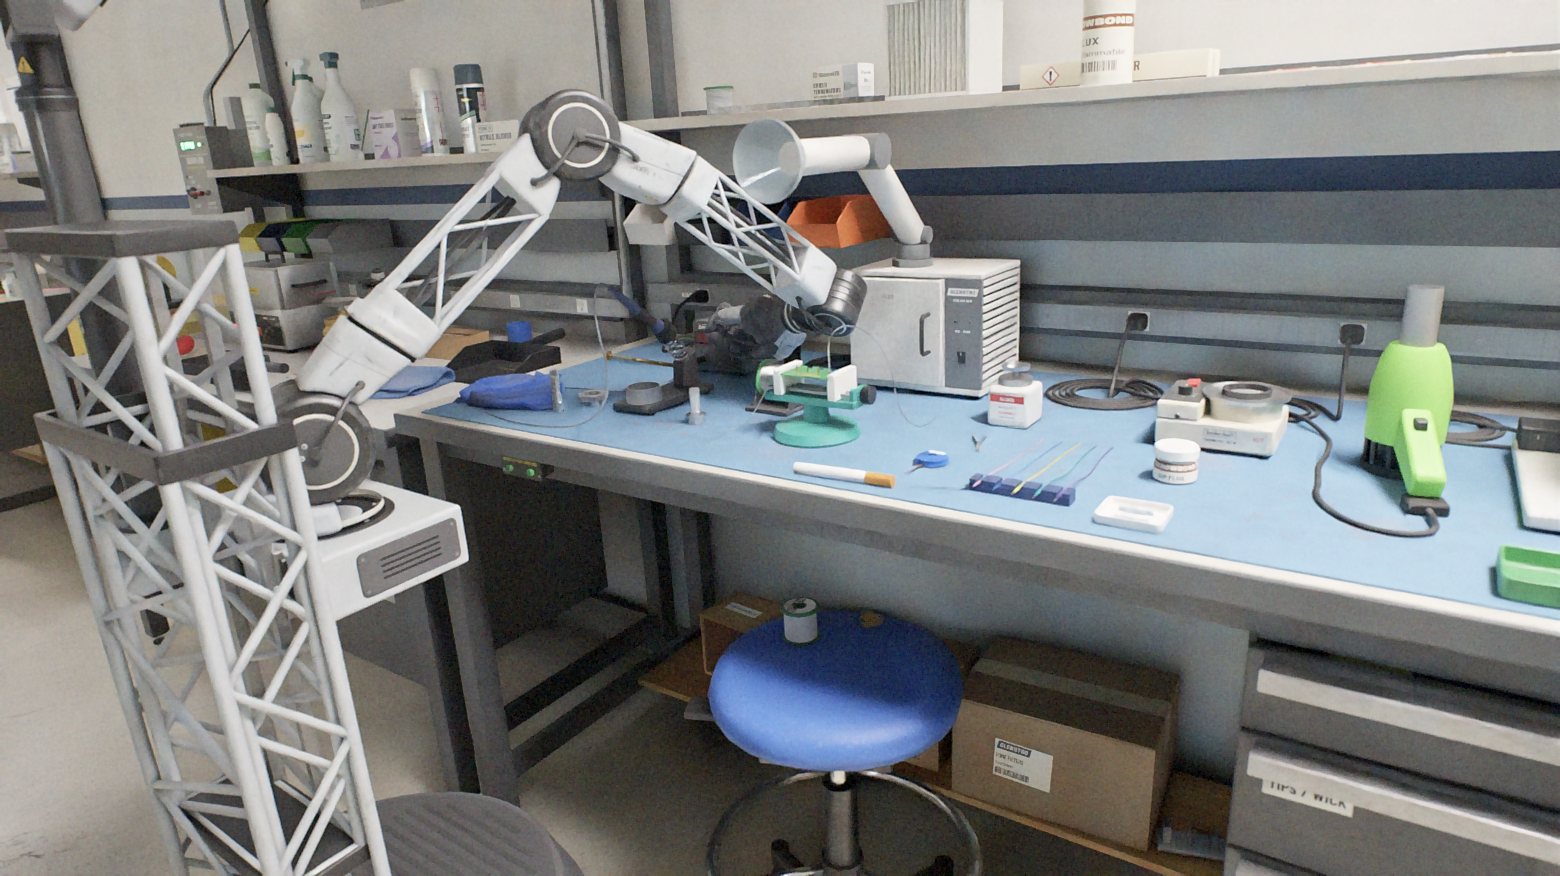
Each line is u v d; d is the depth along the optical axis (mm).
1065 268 1659
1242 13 1403
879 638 1402
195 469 902
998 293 1475
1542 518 912
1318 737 919
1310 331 1387
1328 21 1346
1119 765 1528
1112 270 1614
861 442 1311
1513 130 1264
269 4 2763
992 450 1248
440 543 1192
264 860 1014
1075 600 1824
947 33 1437
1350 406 1346
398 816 1515
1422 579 844
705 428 1416
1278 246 1462
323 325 2438
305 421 1091
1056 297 1621
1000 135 1659
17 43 1027
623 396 1626
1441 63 1070
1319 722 914
